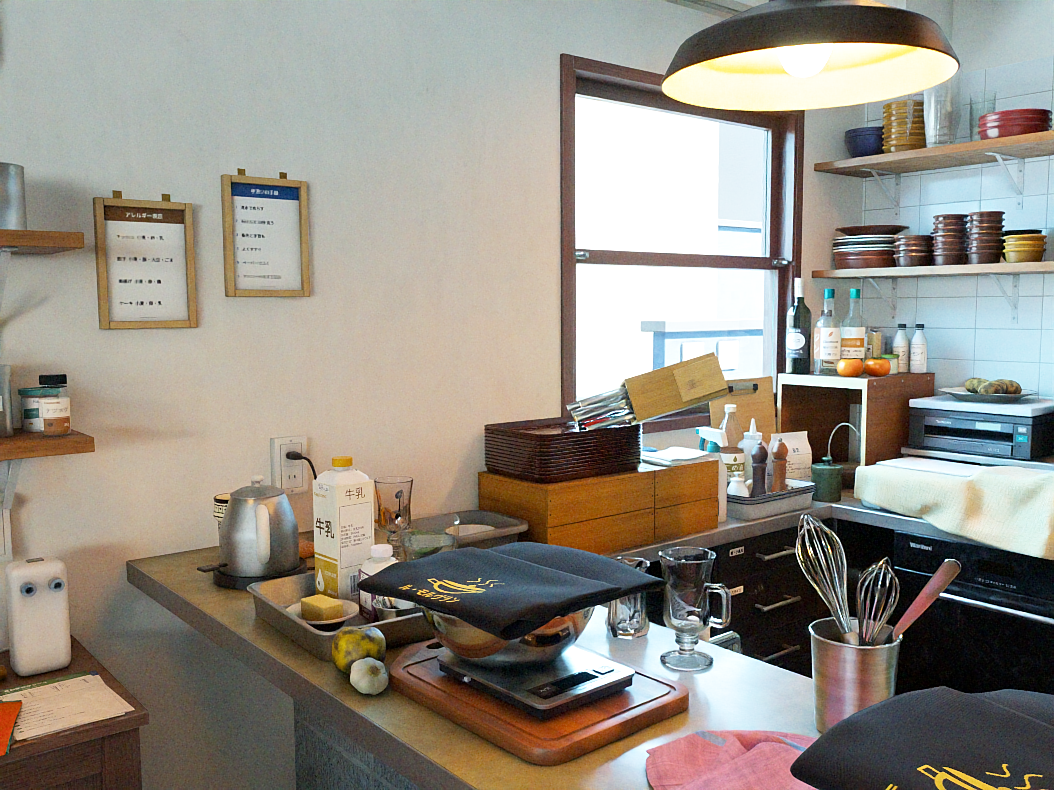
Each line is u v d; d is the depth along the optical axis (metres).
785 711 1.128
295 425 2.023
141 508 1.834
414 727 1.091
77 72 1.708
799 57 1.018
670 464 2.370
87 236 1.738
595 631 1.410
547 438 2.135
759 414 2.994
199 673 1.930
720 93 1.168
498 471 2.266
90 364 1.757
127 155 1.771
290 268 1.982
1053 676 2.326
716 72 1.149
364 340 2.112
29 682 1.539
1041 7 2.811
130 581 1.809
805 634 2.788
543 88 2.379
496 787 0.954
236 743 1.991
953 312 3.076
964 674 2.500
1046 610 2.328
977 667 2.472
